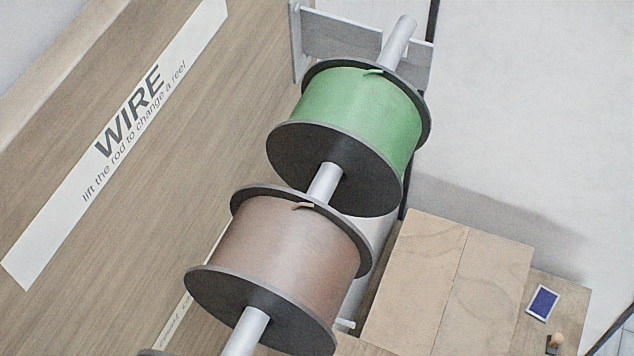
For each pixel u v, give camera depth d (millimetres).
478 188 1608
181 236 462
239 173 526
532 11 1149
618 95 1216
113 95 329
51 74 289
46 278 327
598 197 1457
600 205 1475
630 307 1731
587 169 1402
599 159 1364
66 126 302
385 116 439
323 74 465
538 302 1641
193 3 372
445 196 1691
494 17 1192
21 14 287
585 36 1145
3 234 286
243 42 451
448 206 1720
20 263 303
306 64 582
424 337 1425
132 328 437
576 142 1353
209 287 396
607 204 1463
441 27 1260
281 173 486
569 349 1588
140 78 346
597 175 1404
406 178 1678
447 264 1519
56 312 346
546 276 1693
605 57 1163
